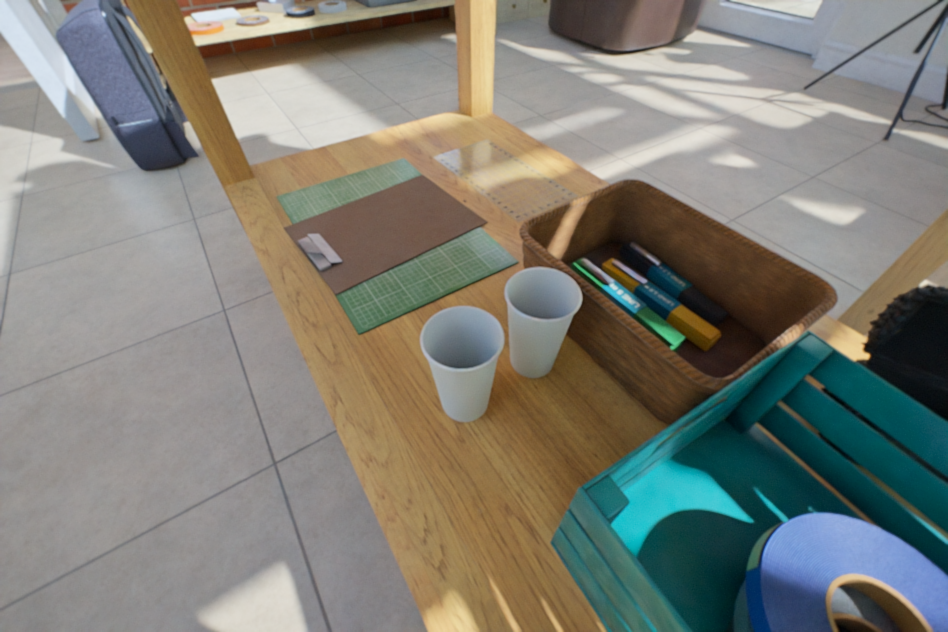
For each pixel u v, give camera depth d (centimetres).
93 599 60.3
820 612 32.1
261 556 63.9
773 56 222.1
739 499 44.9
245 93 191.0
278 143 157.1
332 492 70.3
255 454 74.9
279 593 60.7
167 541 65.4
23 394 83.6
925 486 37.0
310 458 74.3
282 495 70.0
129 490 70.7
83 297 102.1
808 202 128.4
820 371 41.1
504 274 70.0
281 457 74.5
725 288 61.4
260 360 89.0
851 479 42.7
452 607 38.9
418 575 40.7
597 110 176.0
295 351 90.5
